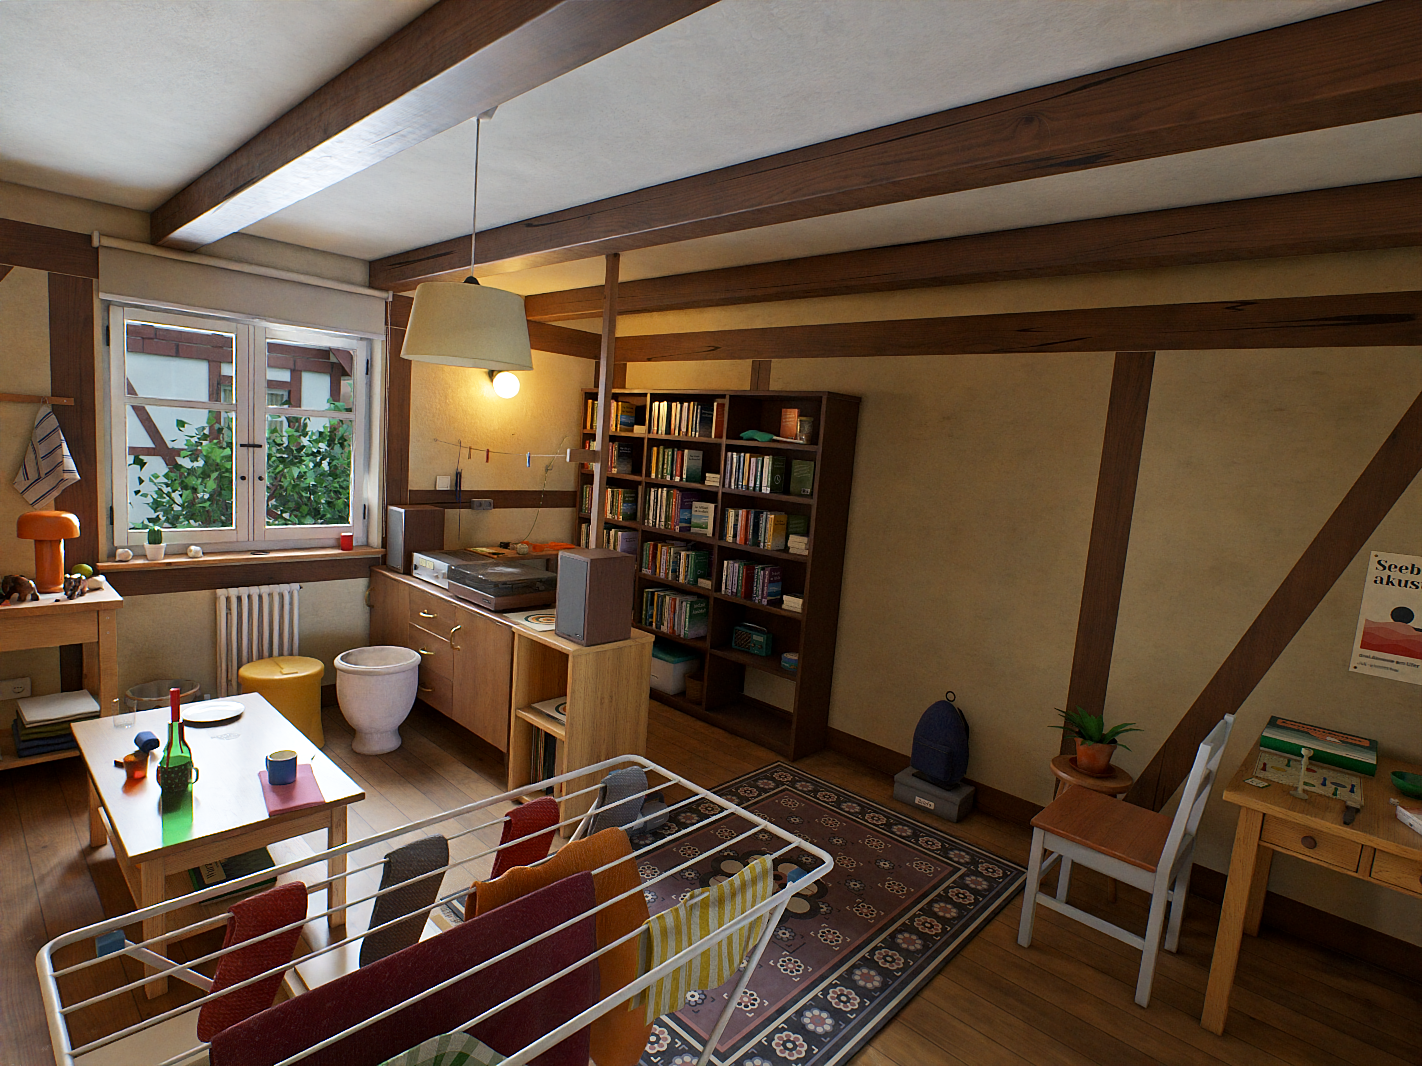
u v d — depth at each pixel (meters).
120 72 1.854
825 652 3.948
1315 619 2.615
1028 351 3.260
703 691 4.296
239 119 2.112
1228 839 2.817
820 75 1.622
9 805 2.874
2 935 2.183
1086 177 2.068
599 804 1.523
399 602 3.917
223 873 2.245
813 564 3.754
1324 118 1.340
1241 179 1.989
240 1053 0.828
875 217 2.572
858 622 3.912
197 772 2.227
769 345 4.244
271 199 2.403
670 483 4.421
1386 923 2.508
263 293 3.593
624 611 3.035
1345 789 2.165
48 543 2.910
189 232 2.952
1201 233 2.196
